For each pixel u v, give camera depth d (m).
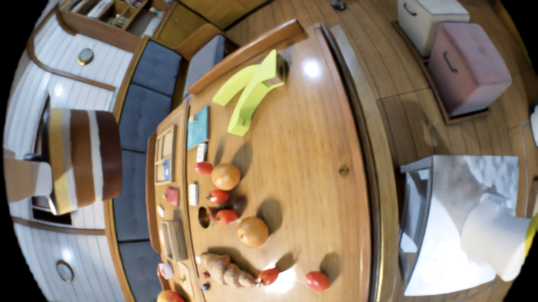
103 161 0.079
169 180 0.450
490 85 0.203
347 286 0.177
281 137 0.275
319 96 0.249
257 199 0.283
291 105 0.274
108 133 0.086
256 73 0.283
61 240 0.289
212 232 0.336
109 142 0.085
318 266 0.208
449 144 0.559
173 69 1.130
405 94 0.727
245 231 0.227
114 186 0.093
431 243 0.237
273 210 0.263
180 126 0.484
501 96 0.271
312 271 0.190
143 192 0.810
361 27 0.895
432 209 0.257
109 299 0.411
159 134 0.600
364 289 0.136
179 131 0.483
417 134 0.677
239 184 0.310
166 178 0.463
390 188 0.196
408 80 0.717
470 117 0.457
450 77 0.425
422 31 0.486
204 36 1.089
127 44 0.875
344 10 0.976
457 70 0.345
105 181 0.082
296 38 0.290
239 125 0.297
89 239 0.518
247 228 0.229
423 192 0.453
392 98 0.770
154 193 0.558
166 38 1.068
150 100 0.945
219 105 0.381
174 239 0.372
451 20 0.288
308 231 0.227
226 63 0.354
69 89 0.487
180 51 1.176
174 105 1.189
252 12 1.613
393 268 0.166
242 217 0.295
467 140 0.486
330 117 0.236
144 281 0.601
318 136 0.242
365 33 0.877
